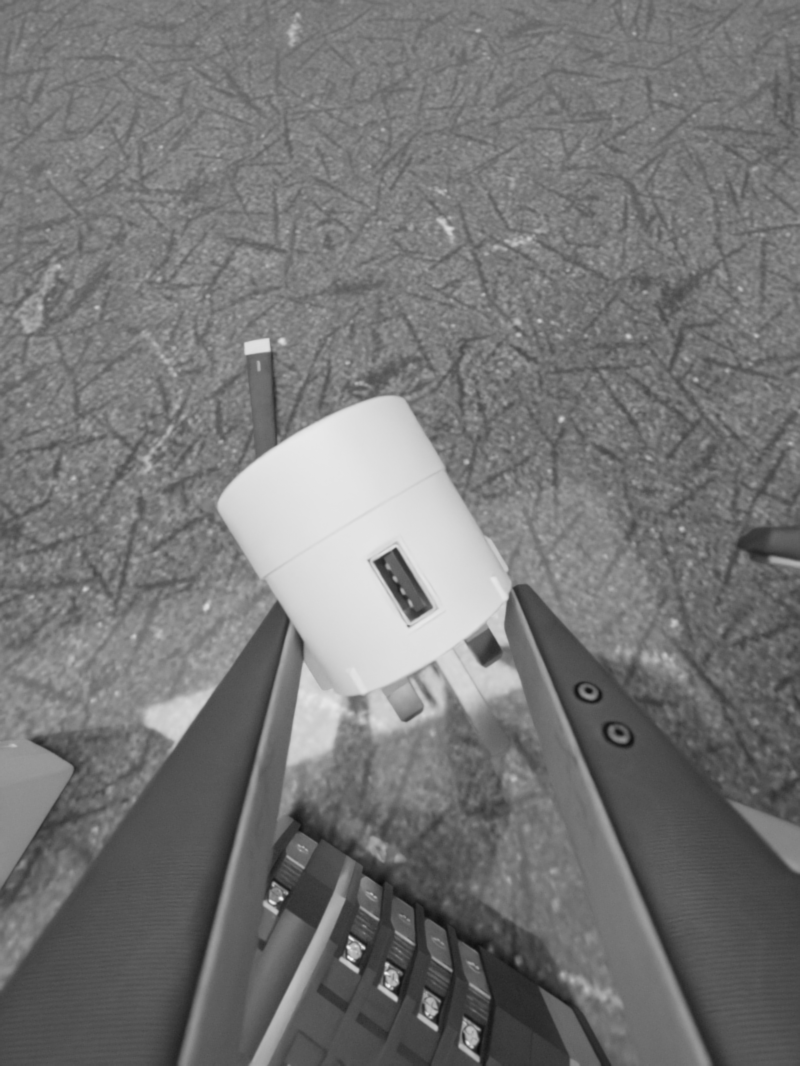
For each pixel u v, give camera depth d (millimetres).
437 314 233
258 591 188
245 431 212
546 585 188
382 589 77
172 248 248
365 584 77
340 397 217
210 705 76
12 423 214
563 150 270
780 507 198
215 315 233
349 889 132
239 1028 54
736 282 238
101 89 290
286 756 82
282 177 265
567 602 186
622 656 179
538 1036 116
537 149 270
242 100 286
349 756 168
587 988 147
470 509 199
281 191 261
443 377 221
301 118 281
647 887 53
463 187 261
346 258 245
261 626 92
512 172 265
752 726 171
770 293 235
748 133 273
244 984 56
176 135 276
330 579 78
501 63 296
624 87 287
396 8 315
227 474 205
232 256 246
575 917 153
